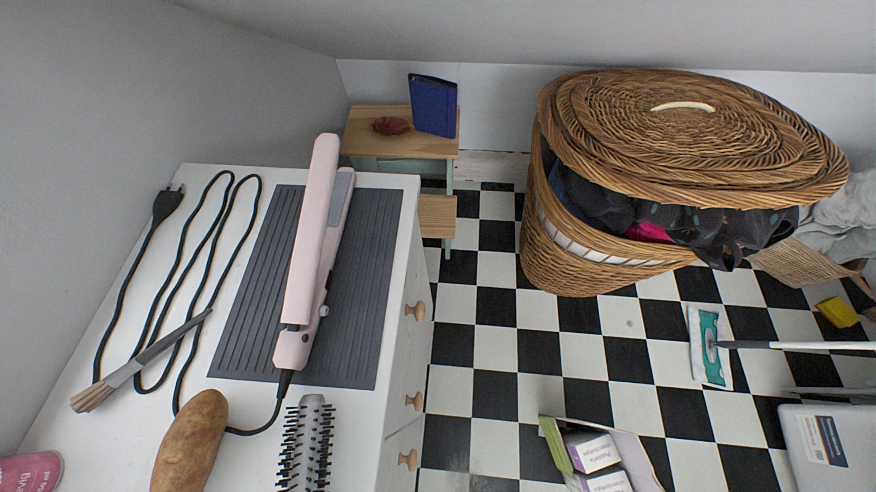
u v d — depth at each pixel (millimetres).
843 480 799
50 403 357
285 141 803
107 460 330
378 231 438
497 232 1342
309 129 921
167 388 360
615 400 1050
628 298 1200
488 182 1459
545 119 687
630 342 1129
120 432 342
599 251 728
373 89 1156
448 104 880
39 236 345
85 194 385
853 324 1133
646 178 551
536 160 759
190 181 492
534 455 989
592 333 1147
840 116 1085
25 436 345
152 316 395
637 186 536
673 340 1128
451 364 1115
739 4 387
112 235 418
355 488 313
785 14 418
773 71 969
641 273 833
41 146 342
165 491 275
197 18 524
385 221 446
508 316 1184
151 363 372
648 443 994
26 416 345
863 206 940
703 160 562
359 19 530
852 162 1261
